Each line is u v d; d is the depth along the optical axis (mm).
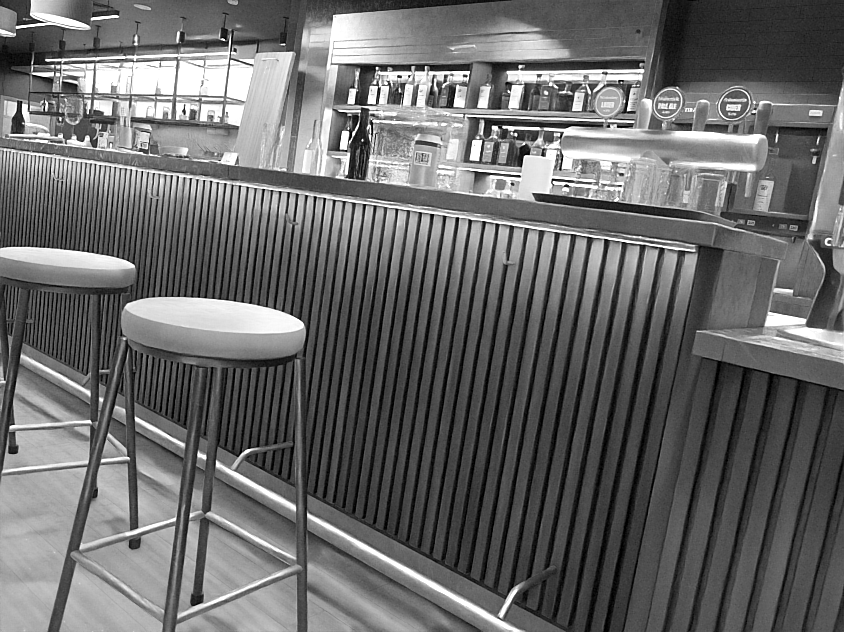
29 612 1672
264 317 1458
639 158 1797
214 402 1655
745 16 3738
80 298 3168
